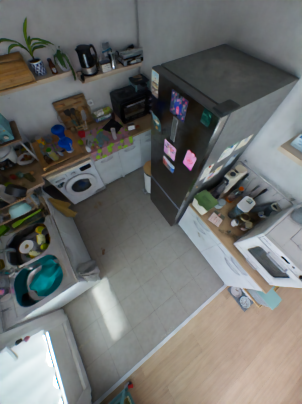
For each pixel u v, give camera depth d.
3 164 1.785
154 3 1.470
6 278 1.361
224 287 2.096
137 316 1.945
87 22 1.554
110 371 1.713
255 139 1.310
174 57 1.586
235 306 1.999
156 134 1.336
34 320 1.486
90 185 2.469
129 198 2.735
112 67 1.812
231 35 1.088
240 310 1.979
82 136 2.164
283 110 1.053
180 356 1.773
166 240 2.392
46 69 1.611
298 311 1.977
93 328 1.888
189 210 1.821
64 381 1.405
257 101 0.809
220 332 1.875
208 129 0.828
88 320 1.924
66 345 1.707
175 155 1.245
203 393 1.639
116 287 2.093
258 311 1.975
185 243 2.372
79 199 2.620
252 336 1.859
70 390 1.446
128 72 2.132
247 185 1.618
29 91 1.703
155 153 1.548
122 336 1.854
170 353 1.785
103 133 2.211
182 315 1.952
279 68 0.966
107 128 2.261
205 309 1.982
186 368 1.727
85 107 2.138
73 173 2.057
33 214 1.641
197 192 1.636
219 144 0.964
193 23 1.263
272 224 1.136
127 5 1.624
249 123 0.981
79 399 1.459
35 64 1.450
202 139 0.902
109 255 2.285
